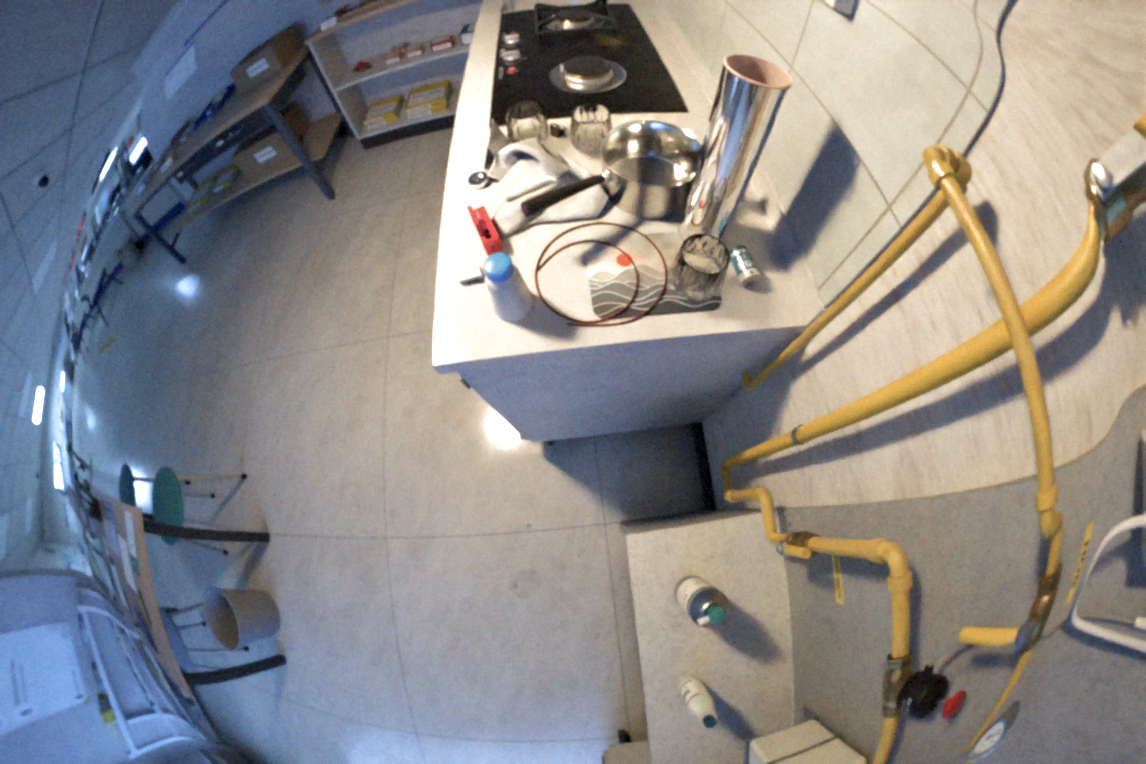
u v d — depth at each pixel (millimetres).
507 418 959
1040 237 151
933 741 174
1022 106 78
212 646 1060
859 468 486
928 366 287
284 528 1283
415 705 1084
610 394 843
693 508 1304
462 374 642
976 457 272
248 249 1738
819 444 594
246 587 1191
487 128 731
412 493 1333
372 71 1469
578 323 582
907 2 148
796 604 636
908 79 238
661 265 609
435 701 1094
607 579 1239
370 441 1392
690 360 694
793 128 495
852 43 292
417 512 1312
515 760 1020
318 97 1666
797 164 515
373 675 1115
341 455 1376
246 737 860
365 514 1308
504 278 497
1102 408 75
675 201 602
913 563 340
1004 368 231
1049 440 121
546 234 634
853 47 295
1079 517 90
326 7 1071
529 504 1320
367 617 1188
